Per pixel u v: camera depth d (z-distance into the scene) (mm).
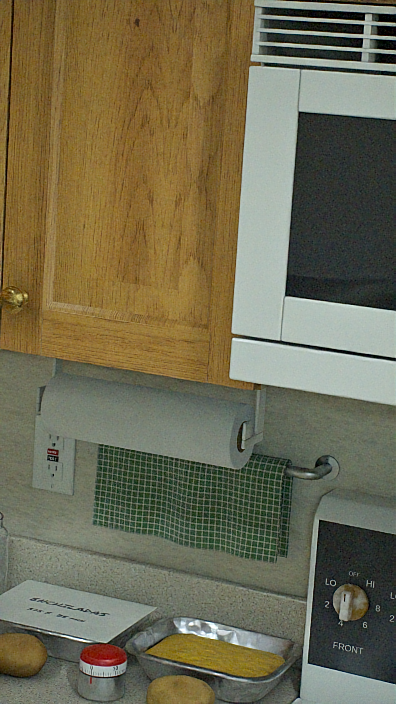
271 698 2170
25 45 1970
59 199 1990
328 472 2216
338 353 1756
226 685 2126
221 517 2245
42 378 2413
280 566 2287
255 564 2304
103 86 1933
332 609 2139
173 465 2261
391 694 2120
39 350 2025
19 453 2451
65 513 2430
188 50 1878
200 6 1865
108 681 2117
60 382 2185
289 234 1761
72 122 1963
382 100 1689
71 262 1990
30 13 1960
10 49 1982
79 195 1970
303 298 1764
